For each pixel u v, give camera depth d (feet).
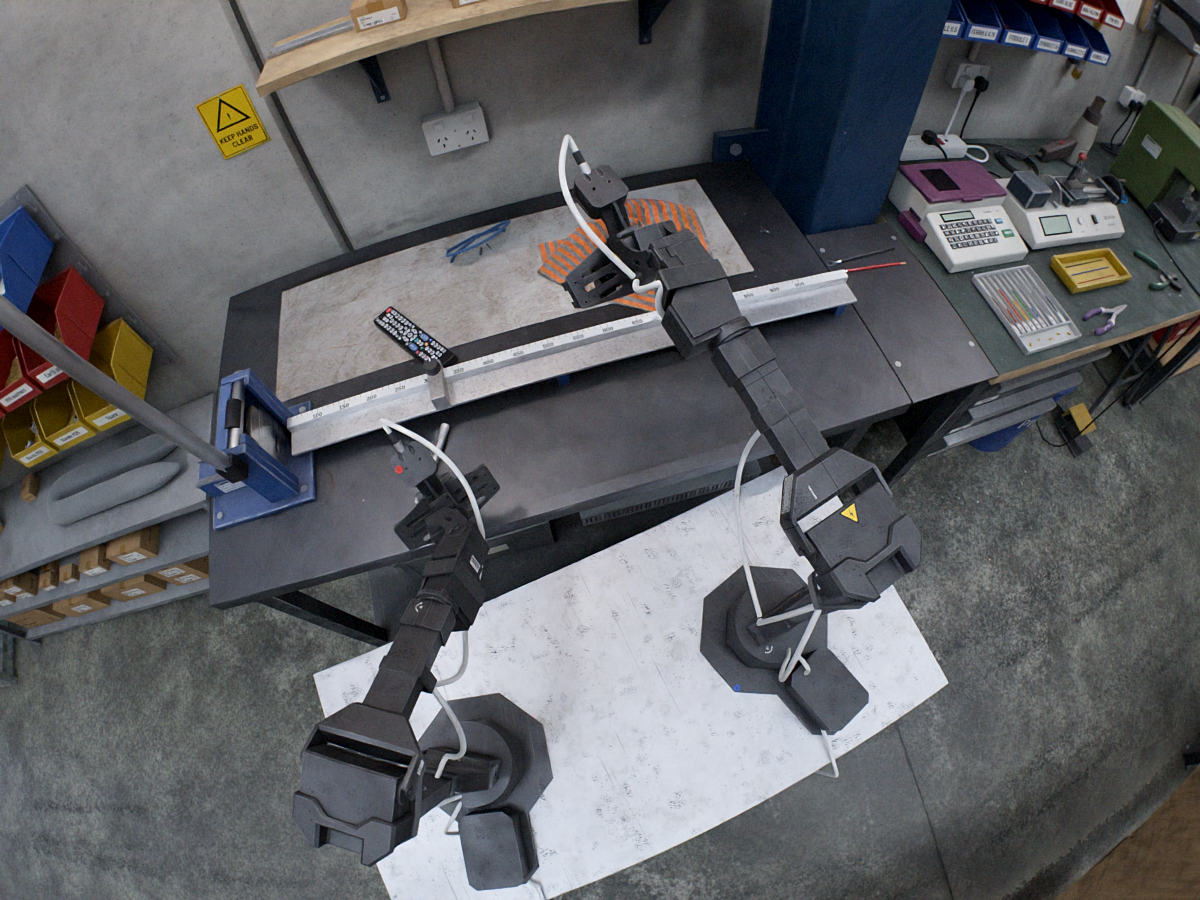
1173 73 3.306
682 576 2.957
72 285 2.695
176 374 4.053
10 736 4.663
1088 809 4.034
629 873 4.330
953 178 3.342
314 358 3.259
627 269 1.766
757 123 3.656
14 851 3.823
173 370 4.002
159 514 3.881
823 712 2.442
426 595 1.834
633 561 3.007
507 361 2.914
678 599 2.904
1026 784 4.298
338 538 2.733
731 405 2.958
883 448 6.036
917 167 3.389
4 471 3.947
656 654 2.785
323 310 3.436
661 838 2.381
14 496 4.060
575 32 2.800
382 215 3.560
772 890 4.167
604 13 2.728
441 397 2.765
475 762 2.175
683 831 2.390
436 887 2.292
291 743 4.906
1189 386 6.216
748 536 3.034
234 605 2.679
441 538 2.083
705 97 3.425
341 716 1.418
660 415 2.951
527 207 3.749
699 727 2.612
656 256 1.663
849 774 4.588
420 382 2.869
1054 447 5.914
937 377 2.984
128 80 1.998
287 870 4.308
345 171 3.160
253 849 4.385
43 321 2.757
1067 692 4.649
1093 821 3.958
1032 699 4.678
